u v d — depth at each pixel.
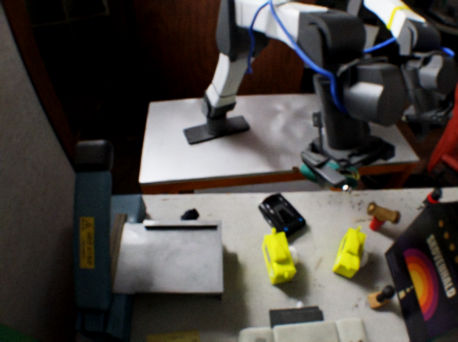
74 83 2.445
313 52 0.331
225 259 0.632
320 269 0.622
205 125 0.868
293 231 0.670
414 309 0.507
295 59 1.406
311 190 1.290
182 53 1.349
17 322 0.432
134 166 1.780
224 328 0.534
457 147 1.329
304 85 2.469
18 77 0.464
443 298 0.424
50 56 2.358
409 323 0.517
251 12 0.435
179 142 0.844
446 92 0.451
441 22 1.971
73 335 0.642
